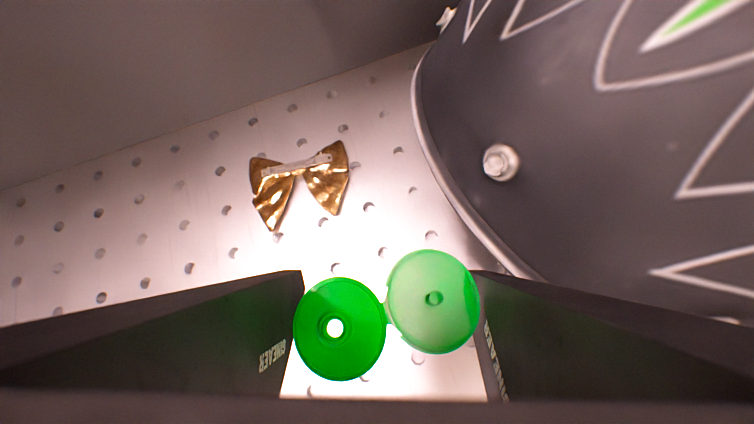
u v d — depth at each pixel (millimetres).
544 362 58
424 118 165
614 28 102
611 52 102
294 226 360
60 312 371
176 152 421
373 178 366
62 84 318
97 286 367
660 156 99
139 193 397
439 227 340
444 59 157
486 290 92
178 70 342
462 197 146
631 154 102
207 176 393
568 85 109
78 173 417
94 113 359
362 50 391
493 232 140
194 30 309
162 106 378
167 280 359
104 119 370
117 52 306
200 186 390
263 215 360
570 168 112
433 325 103
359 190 364
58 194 411
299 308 109
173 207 386
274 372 91
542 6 118
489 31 134
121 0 268
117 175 409
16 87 307
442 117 151
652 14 97
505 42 126
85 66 309
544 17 116
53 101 331
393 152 376
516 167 123
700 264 106
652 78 97
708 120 93
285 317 101
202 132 413
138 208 391
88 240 386
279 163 380
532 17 120
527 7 122
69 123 361
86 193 406
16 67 291
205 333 57
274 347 90
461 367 299
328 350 103
